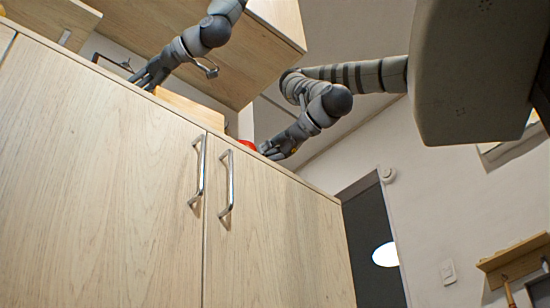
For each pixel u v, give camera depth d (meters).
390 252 4.239
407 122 2.715
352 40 2.490
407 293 2.318
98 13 1.019
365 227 4.031
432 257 2.284
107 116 0.764
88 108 0.742
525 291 1.859
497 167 2.162
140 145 0.788
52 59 0.730
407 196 2.535
